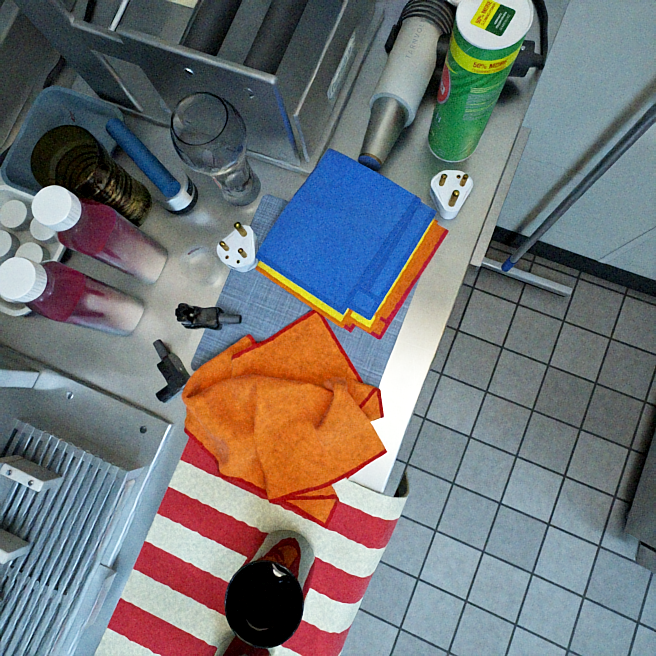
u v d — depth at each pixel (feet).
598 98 2.485
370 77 1.832
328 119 1.776
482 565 4.225
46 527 1.518
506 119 1.754
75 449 1.551
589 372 4.405
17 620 1.486
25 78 1.912
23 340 1.788
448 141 1.617
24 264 1.235
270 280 1.729
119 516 1.593
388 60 1.645
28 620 1.482
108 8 1.991
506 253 4.653
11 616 1.584
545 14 1.778
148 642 1.562
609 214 3.464
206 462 1.641
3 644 1.473
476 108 1.415
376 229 1.655
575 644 4.064
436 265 1.690
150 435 1.645
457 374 4.511
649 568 3.549
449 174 1.663
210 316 1.658
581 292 4.528
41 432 1.570
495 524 4.269
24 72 1.899
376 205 1.674
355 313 1.654
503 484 4.317
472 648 4.128
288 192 1.786
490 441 4.387
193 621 1.561
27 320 1.799
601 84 2.394
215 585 1.572
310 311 1.697
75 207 1.270
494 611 4.158
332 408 1.518
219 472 1.581
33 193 1.802
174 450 1.669
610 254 4.021
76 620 1.569
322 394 1.584
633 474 4.233
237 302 1.727
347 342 1.668
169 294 1.764
